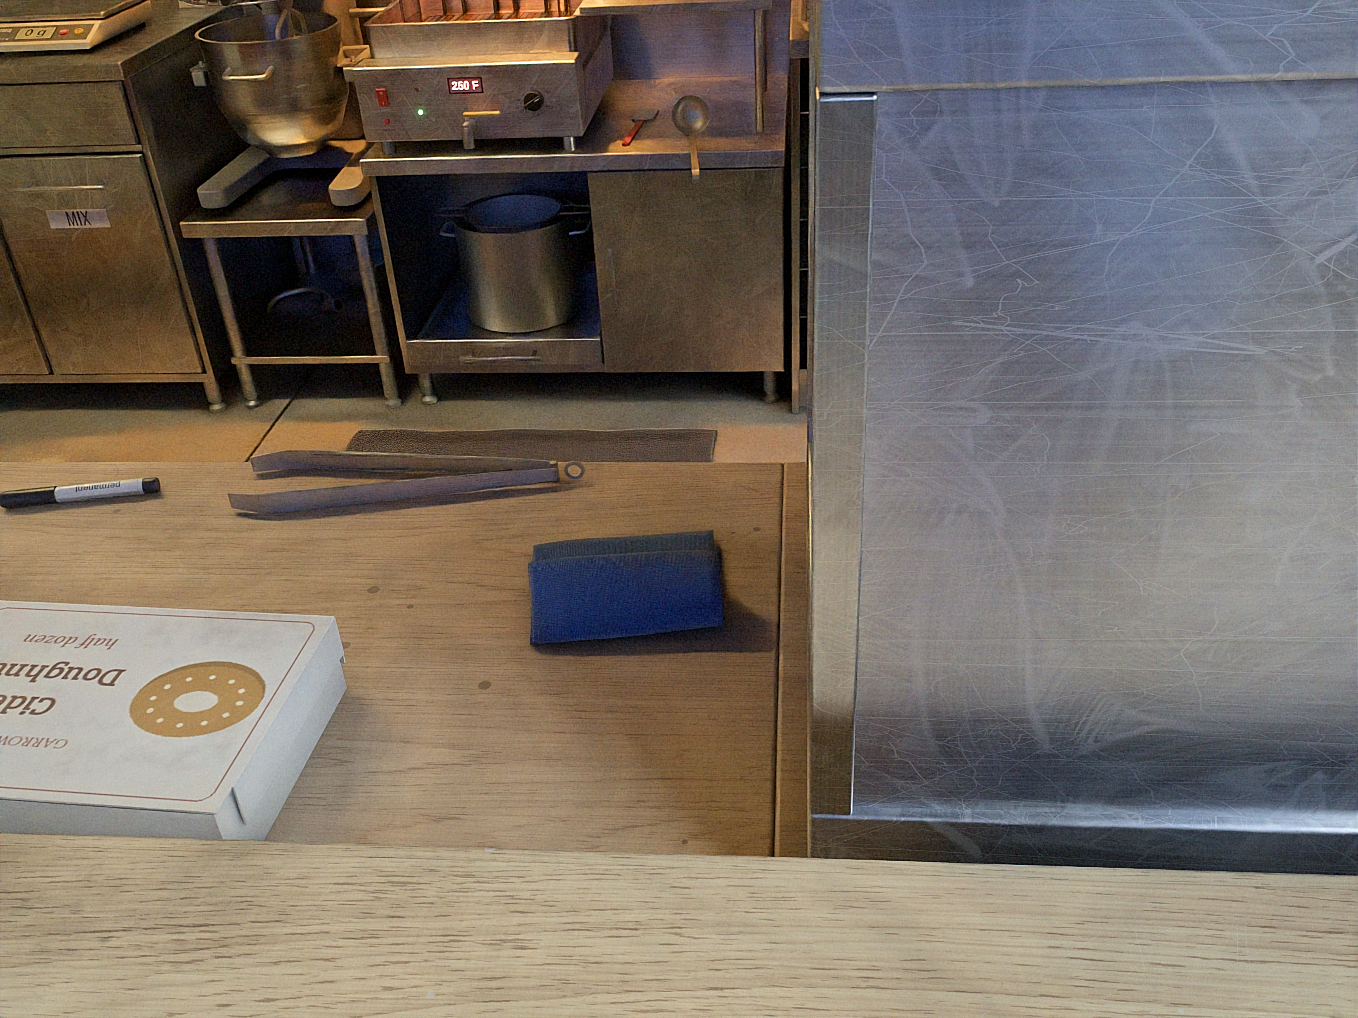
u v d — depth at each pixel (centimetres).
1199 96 42.8
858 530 53.0
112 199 287.4
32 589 100.5
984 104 43.5
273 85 280.3
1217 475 50.8
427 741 83.1
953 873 55.6
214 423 316.2
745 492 107.5
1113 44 41.4
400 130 276.5
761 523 103.3
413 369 311.7
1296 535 52.0
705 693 85.7
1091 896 54.1
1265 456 50.1
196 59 303.5
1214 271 46.1
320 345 317.8
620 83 326.3
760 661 88.3
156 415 321.7
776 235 282.5
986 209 45.6
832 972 51.6
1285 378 48.2
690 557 91.5
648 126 290.7
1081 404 49.6
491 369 309.8
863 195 45.0
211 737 75.3
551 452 294.0
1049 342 48.2
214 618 85.5
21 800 71.9
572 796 78.1
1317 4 40.3
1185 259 46.0
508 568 99.6
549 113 271.5
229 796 71.9
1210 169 44.1
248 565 101.9
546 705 85.5
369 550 102.8
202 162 306.7
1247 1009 49.2
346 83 295.2
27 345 310.8
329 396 325.8
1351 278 45.8
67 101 275.5
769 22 318.6
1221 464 50.5
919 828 62.5
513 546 102.3
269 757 75.9
